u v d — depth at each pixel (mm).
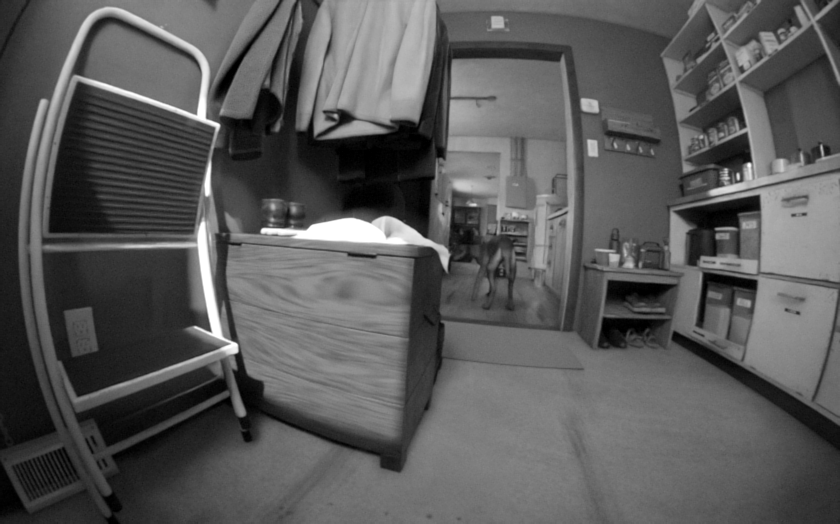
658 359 1065
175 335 437
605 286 1276
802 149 386
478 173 7322
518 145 4449
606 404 766
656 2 1008
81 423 239
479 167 6702
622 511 322
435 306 721
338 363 551
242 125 641
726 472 269
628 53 1422
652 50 1353
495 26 1642
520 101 3170
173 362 338
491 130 4289
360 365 538
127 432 345
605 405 761
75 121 187
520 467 535
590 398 824
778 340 423
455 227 11767
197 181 466
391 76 768
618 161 1522
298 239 568
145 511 217
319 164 1148
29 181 143
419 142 907
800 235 355
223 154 665
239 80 533
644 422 613
